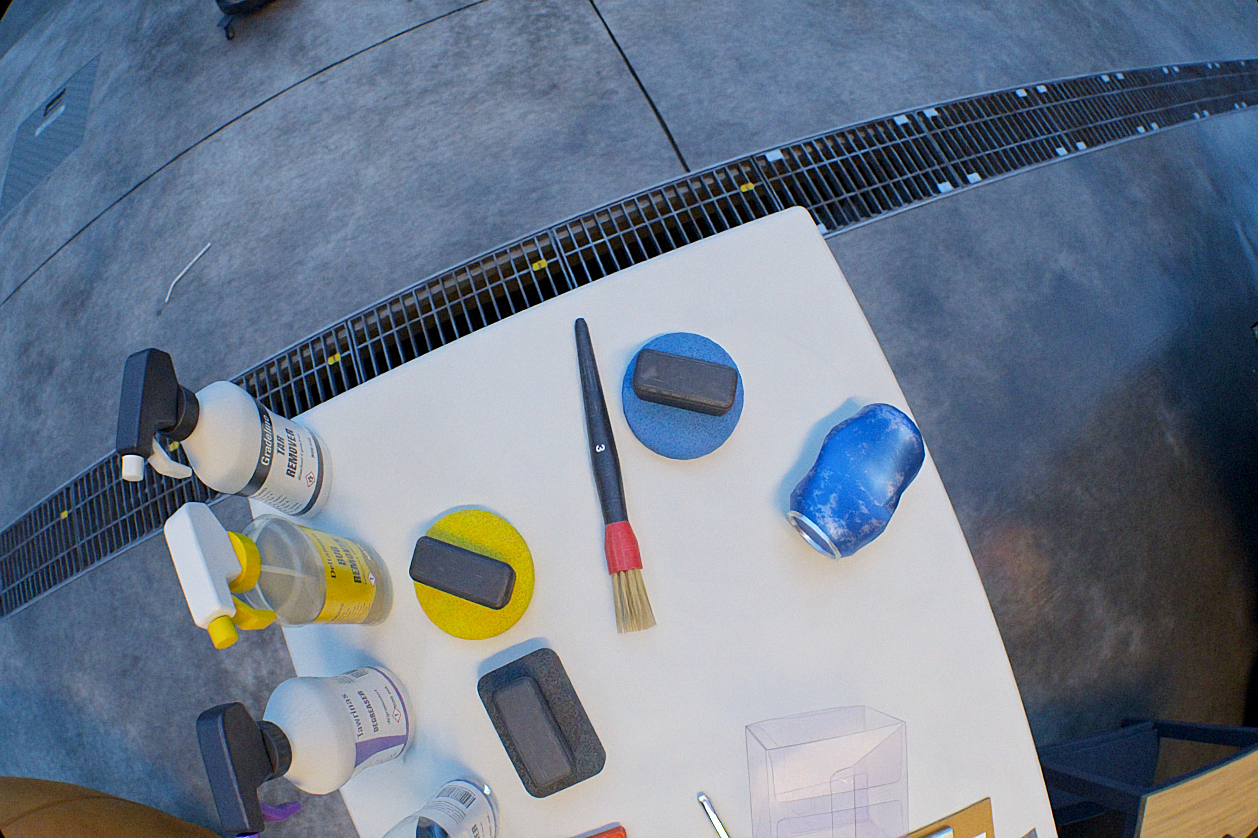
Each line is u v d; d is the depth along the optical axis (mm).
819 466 507
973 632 507
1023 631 1199
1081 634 1189
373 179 1483
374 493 545
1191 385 1325
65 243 1500
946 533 529
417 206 1459
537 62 1560
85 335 1414
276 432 455
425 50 1587
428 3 1640
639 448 552
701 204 1442
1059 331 1363
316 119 1543
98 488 1377
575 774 461
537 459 551
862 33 1588
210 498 1297
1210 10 1805
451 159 1489
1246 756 579
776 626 515
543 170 1473
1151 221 1451
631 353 571
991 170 1481
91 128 1627
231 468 395
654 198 1475
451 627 497
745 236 598
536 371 569
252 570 330
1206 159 1530
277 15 1678
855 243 1418
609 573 509
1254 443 1278
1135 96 1585
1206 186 1498
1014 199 1454
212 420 377
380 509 542
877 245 1417
